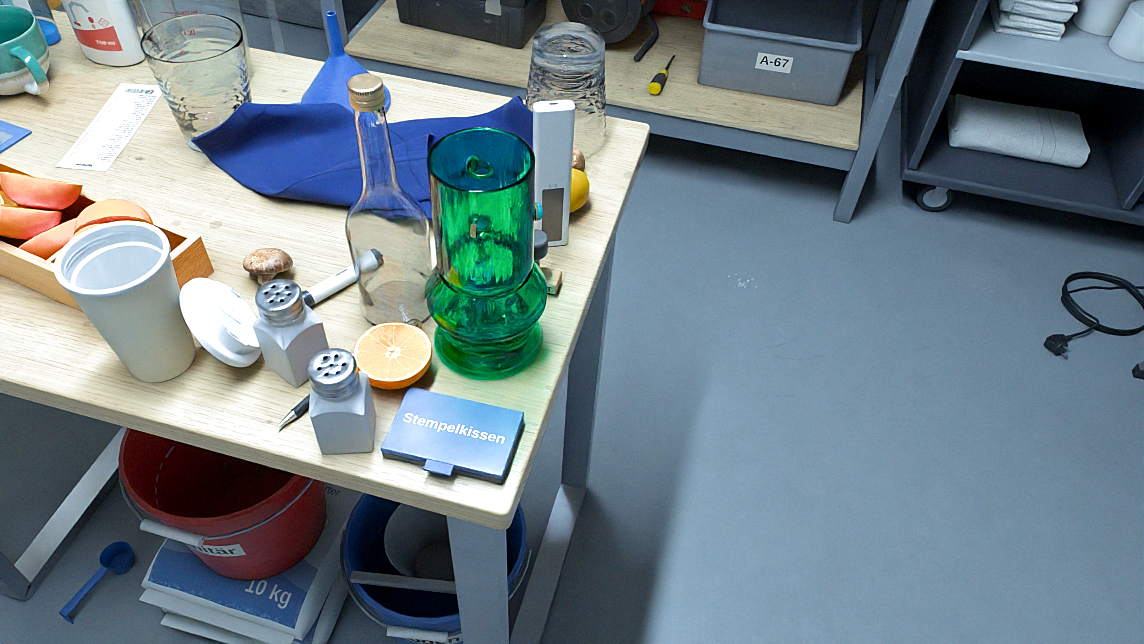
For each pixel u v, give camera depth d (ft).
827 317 6.726
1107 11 6.501
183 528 3.901
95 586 5.004
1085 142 7.317
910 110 7.701
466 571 2.917
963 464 5.825
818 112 7.252
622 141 3.502
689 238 7.303
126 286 2.231
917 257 7.249
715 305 6.768
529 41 7.869
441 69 7.525
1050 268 7.219
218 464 4.741
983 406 6.176
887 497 5.624
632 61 7.699
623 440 5.853
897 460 5.827
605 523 5.415
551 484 5.594
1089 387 6.337
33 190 2.688
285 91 3.656
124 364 2.526
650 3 7.695
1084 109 7.987
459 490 2.357
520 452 2.449
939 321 6.743
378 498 4.622
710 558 5.279
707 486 5.629
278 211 3.123
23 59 3.347
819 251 7.253
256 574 4.417
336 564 4.677
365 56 7.649
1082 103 7.988
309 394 2.524
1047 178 7.230
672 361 6.354
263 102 3.593
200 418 2.487
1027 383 6.341
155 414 2.491
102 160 3.283
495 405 2.560
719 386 6.209
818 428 5.985
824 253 7.238
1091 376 6.412
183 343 2.537
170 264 2.366
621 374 6.250
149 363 2.488
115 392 2.539
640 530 5.391
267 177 3.231
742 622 5.009
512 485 2.374
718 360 6.378
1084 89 7.891
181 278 2.760
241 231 3.042
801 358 6.423
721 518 5.471
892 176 8.011
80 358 2.622
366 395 2.342
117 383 2.562
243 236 3.025
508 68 7.539
